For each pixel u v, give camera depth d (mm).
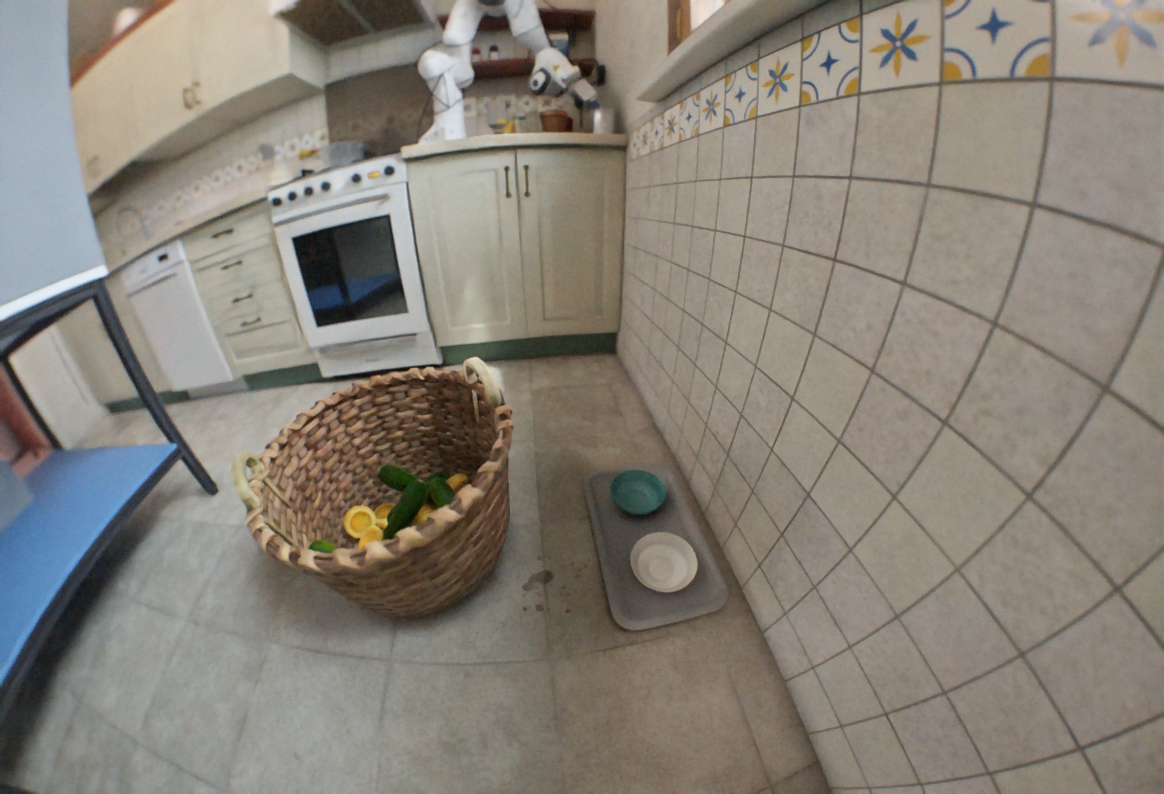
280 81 724
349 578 327
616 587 570
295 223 874
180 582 425
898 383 243
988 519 143
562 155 957
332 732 300
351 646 436
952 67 94
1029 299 106
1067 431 84
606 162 988
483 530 456
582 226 1110
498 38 1008
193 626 357
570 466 869
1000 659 98
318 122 1044
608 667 447
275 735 261
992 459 146
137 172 737
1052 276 84
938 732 123
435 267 1105
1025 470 116
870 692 223
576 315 1308
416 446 752
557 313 1289
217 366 1081
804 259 352
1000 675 92
